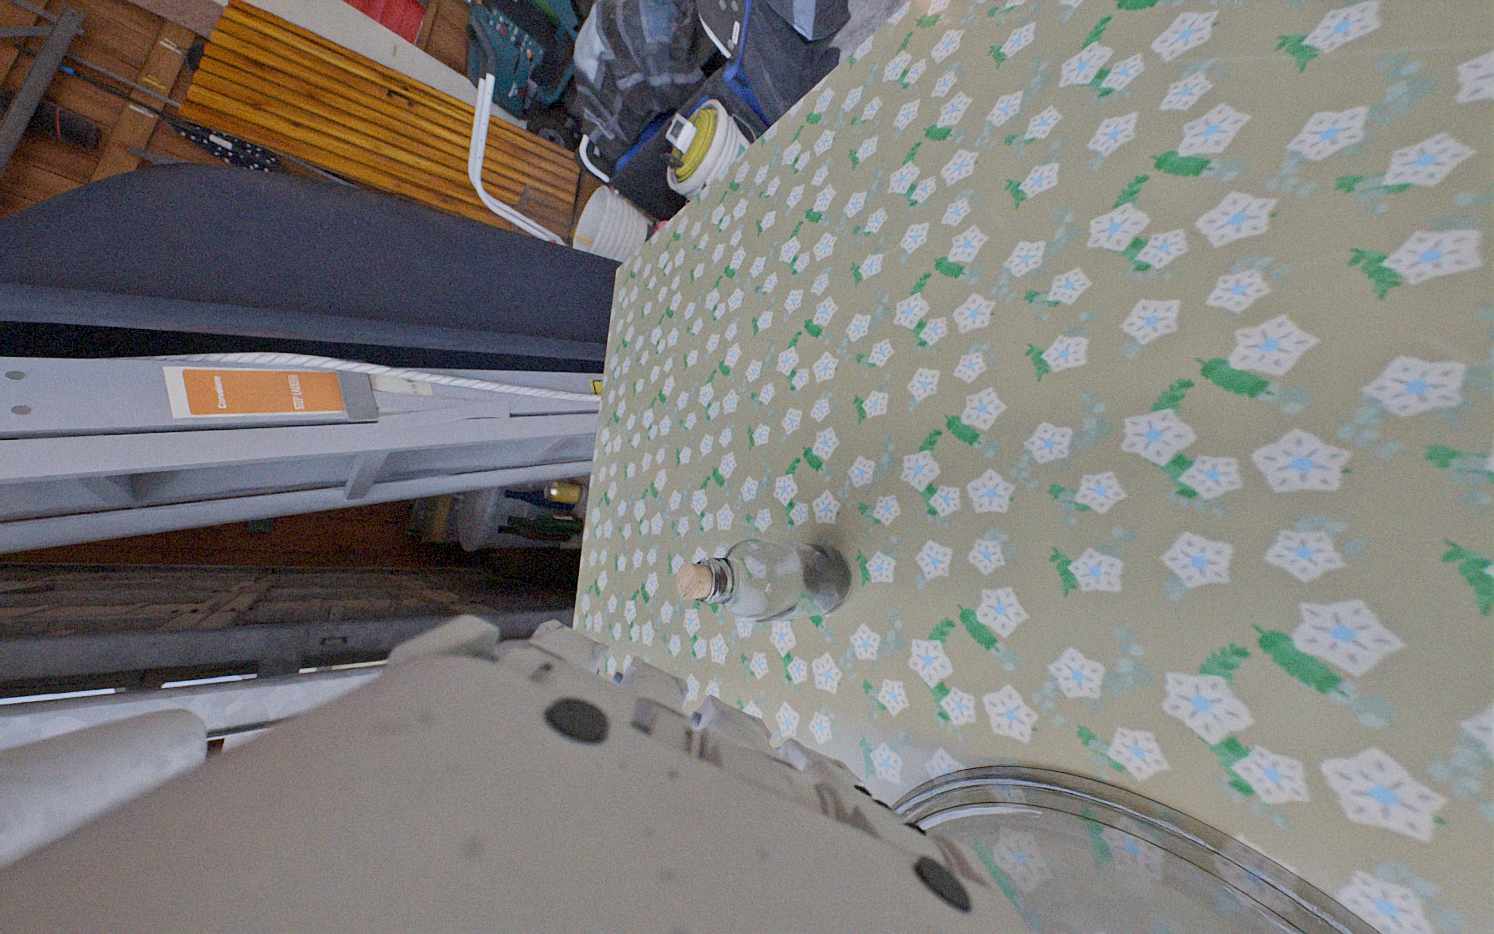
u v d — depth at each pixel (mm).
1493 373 112
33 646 554
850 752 217
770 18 1462
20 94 1876
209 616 998
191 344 742
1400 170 129
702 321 388
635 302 496
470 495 1503
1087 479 170
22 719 348
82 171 2112
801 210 321
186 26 2356
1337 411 129
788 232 327
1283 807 123
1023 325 197
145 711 393
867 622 224
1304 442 133
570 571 2198
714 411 351
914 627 207
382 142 2747
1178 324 159
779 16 1474
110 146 2171
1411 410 120
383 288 582
